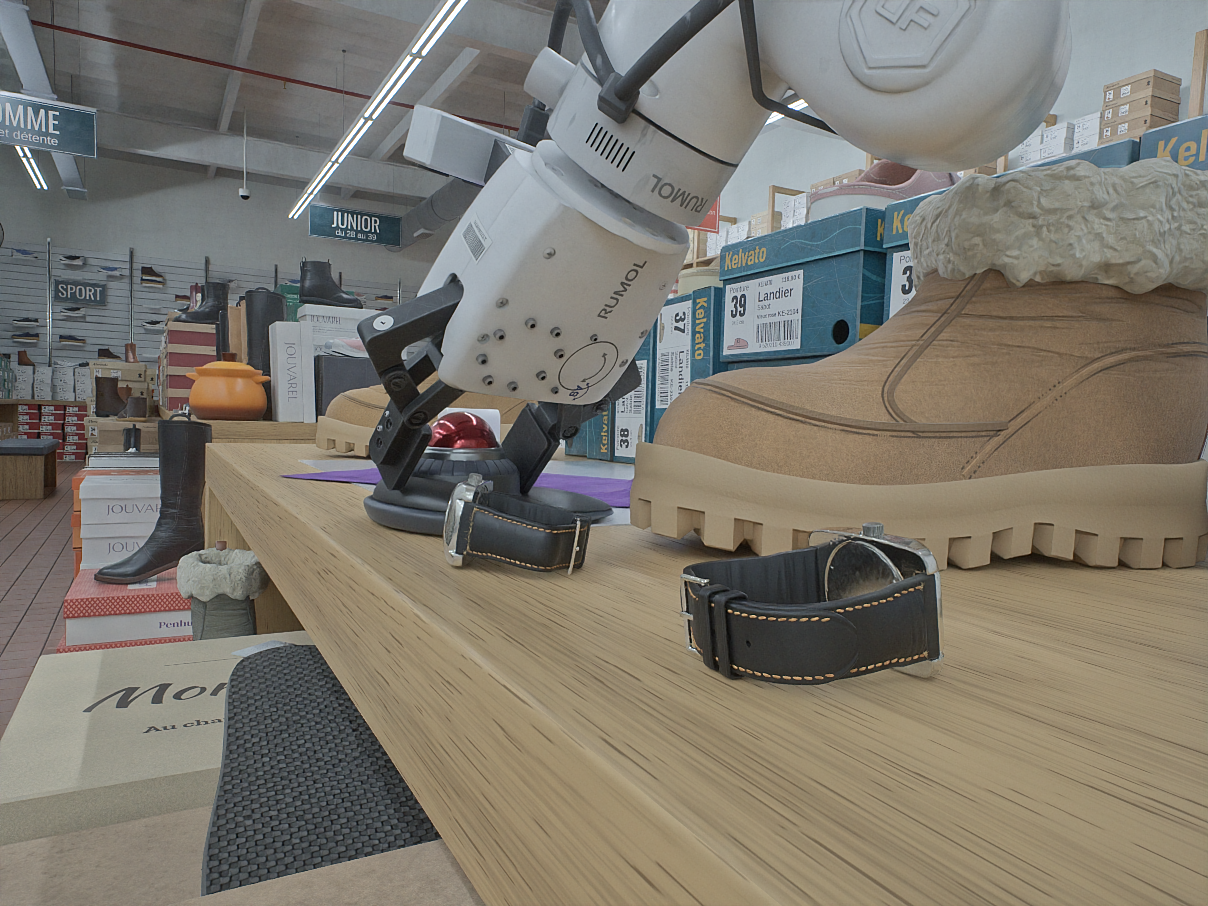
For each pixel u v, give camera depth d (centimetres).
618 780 14.1
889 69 24.4
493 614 24.5
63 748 56.8
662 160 31.0
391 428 38.6
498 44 668.4
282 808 37.5
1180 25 589.4
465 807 20.8
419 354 38.1
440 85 874.8
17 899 42.5
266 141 1052.6
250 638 83.8
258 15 719.1
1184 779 14.8
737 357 84.3
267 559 56.4
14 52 669.1
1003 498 35.1
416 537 38.6
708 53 29.0
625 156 31.0
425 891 22.4
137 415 454.5
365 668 30.6
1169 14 595.8
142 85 943.0
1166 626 26.3
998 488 35.1
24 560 440.9
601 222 32.3
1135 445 37.0
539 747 16.9
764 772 14.2
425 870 23.4
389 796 39.1
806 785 13.8
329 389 282.5
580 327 36.6
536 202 32.3
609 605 26.1
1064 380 35.9
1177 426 37.4
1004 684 19.6
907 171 86.1
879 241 69.7
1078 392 36.0
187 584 101.3
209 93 966.9
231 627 98.5
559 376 38.6
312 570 40.8
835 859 11.5
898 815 12.9
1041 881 11.2
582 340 37.3
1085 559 36.6
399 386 36.1
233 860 34.3
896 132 25.4
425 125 38.3
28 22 614.6
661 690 18.2
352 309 318.4
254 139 1047.0
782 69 27.6
